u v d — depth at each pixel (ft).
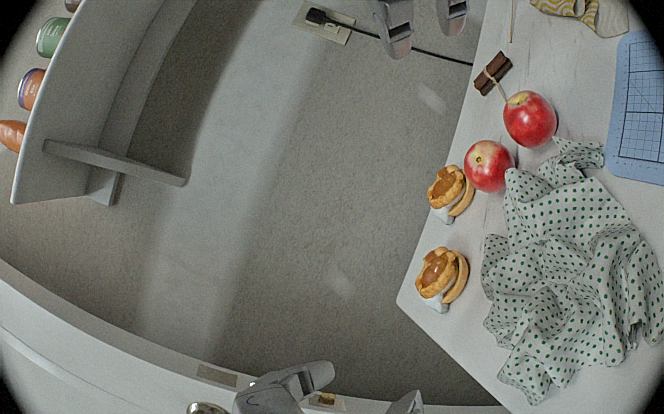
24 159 0.940
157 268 1.853
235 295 1.969
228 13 1.748
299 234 2.001
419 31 1.992
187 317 1.921
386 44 0.767
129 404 1.223
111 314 1.815
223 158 1.863
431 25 2.003
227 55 1.786
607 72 0.771
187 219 1.860
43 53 1.039
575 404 0.595
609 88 0.763
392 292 2.161
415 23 1.980
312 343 2.099
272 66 1.849
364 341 2.167
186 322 1.923
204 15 1.718
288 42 1.846
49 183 1.208
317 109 1.935
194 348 1.950
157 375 1.165
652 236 0.540
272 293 2.011
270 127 1.893
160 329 1.893
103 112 1.549
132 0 1.248
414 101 2.041
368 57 1.952
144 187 1.787
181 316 1.913
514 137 1.068
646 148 0.590
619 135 0.705
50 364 1.114
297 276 2.028
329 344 2.122
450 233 1.603
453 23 0.735
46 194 1.203
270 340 2.043
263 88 1.856
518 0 1.418
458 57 2.067
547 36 1.141
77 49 1.022
